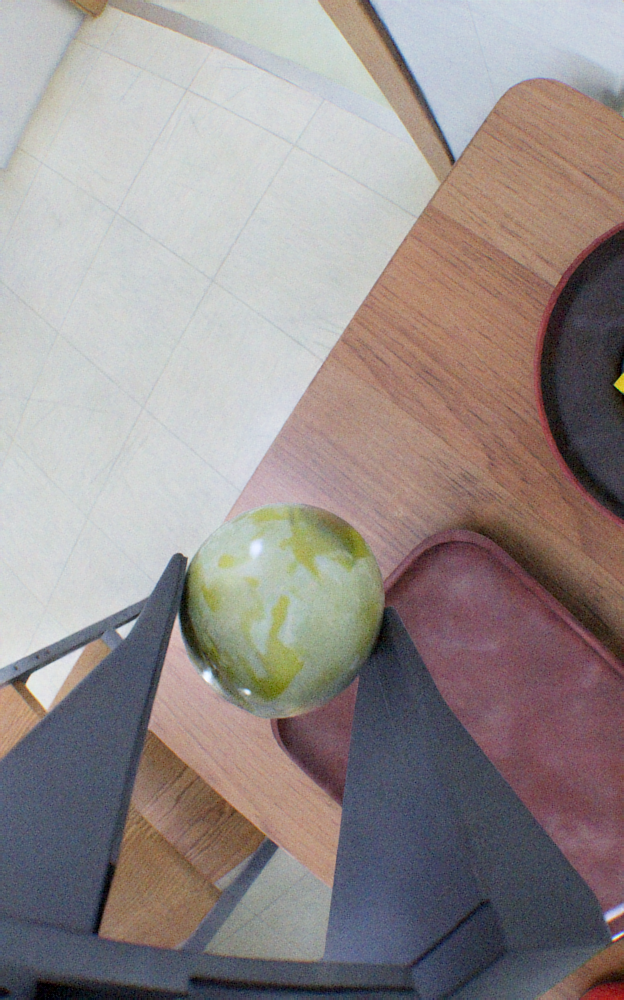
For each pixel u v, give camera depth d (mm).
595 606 346
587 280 298
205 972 56
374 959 97
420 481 374
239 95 1099
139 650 97
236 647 107
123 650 96
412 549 382
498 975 74
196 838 1084
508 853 85
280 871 1345
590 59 304
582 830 359
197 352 1213
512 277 336
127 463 1316
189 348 1219
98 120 1226
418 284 356
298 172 1083
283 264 1121
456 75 471
